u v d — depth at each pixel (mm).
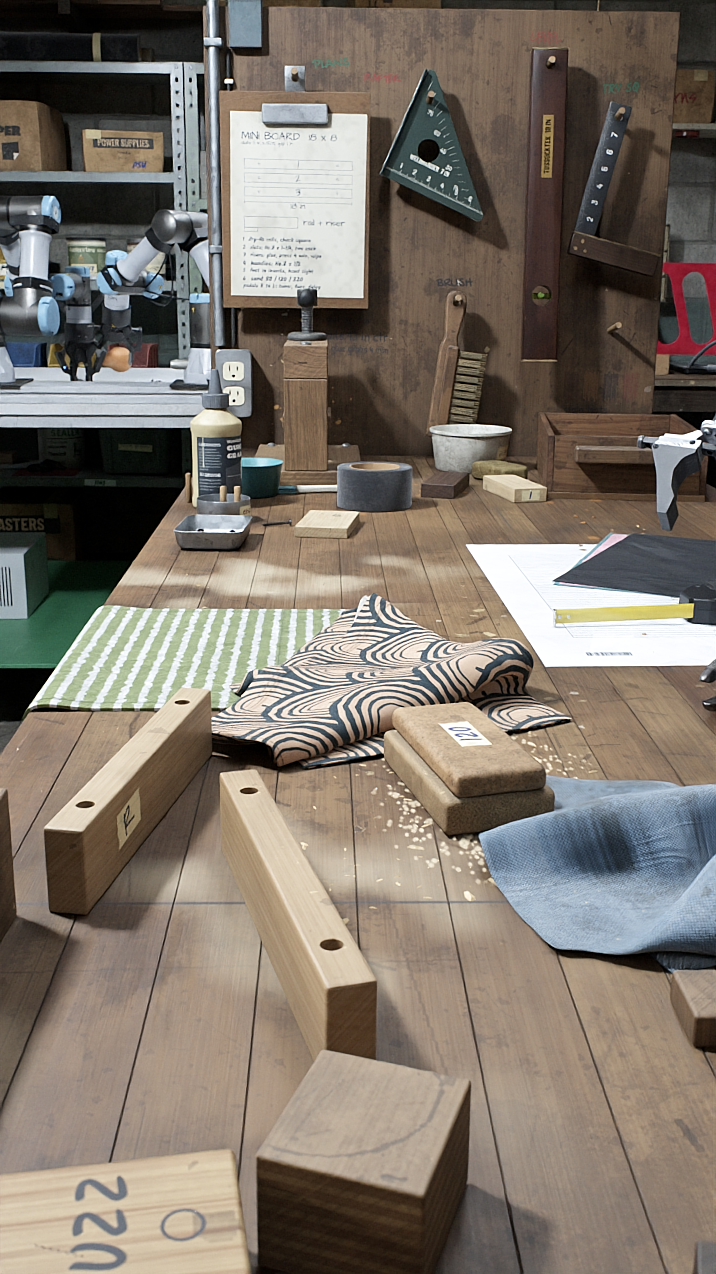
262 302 1977
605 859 597
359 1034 440
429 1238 350
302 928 471
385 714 782
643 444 1180
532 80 1888
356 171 1926
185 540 1326
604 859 597
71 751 763
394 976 517
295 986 480
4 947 537
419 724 712
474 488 1755
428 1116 371
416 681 813
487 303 2022
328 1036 437
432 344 2037
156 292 3199
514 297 2020
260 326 2023
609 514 1564
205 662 934
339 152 1919
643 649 984
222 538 1323
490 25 1911
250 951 536
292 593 1154
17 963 525
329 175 1927
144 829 638
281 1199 355
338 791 705
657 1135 422
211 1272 319
